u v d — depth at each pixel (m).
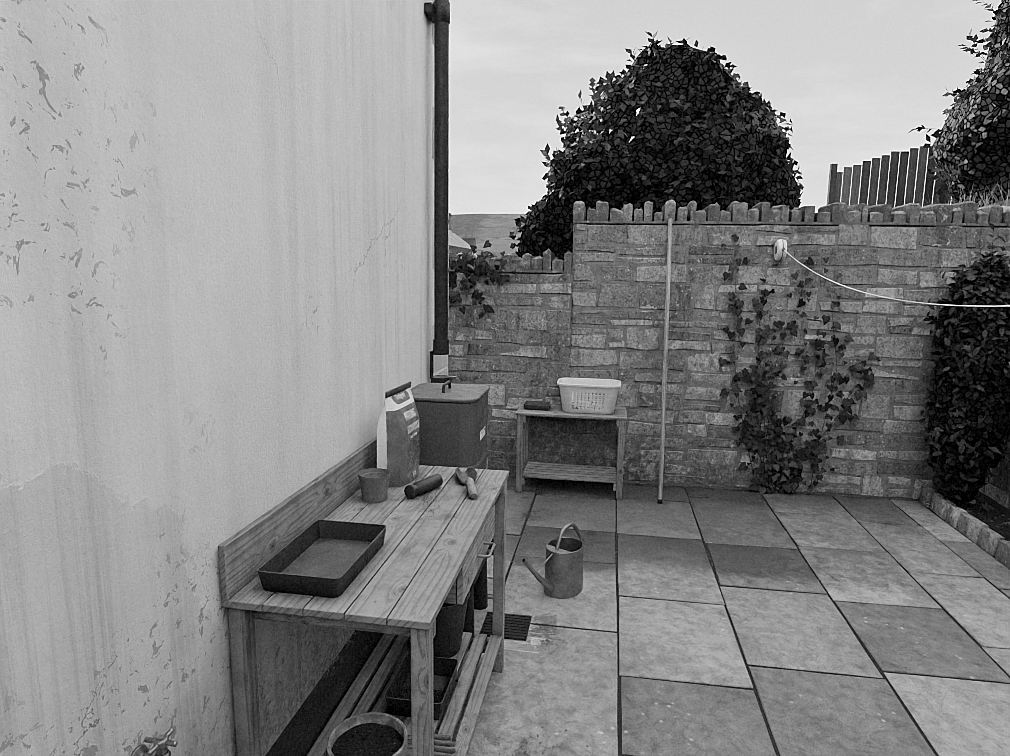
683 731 2.376
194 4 1.381
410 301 2.976
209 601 1.526
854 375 4.836
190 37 1.374
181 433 1.401
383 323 2.632
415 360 3.091
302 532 1.836
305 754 2.060
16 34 0.973
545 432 5.283
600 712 2.472
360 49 2.281
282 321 1.817
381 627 1.565
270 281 1.744
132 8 1.205
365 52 2.327
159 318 1.318
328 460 2.159
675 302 4.963
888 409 4.833
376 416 2.596
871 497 4.936
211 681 1.545
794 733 2.368
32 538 1.040
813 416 4.930
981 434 4.214
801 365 4.889
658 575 3.612
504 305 5.185
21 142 0.991
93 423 1.157
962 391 4.246
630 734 2.357
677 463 5.152
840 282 4.751
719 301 4.909
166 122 1.313
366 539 1.909
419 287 3.107
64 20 1.058
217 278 1.508
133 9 1.208
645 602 3.312
